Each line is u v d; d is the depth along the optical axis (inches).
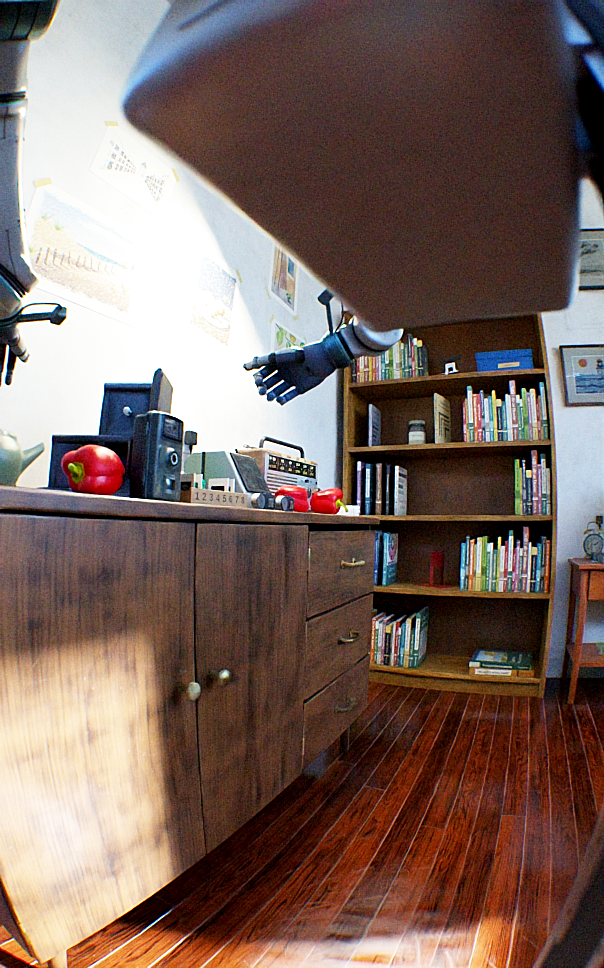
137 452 23.98
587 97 5.24
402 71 3.84
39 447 19.51
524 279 8.65
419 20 2.99
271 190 6.53
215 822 23.25
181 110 4.55
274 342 64.95
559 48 2.91
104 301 36.55
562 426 75.29
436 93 4.13
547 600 66.55
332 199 6.75
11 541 14.07
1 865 10.28
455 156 5.32
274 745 30.51
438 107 4.38
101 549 18.13
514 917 18.46
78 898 12.91
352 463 85.14
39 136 26.53
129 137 36.11
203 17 3.66
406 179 6.05
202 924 19.60
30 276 16.61
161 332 43.85
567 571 72.40
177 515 22.31
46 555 15.50
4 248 14.82
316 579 37.61
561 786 35.09
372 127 4.95
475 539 73.65
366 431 92.98
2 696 12.77
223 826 23.93
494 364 72.85
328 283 9.91
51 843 12.82
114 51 30.99
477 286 9.33
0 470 16.44
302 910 21.97
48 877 12.00
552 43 2.85
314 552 37.34
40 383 31.10
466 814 33.62
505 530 78.00
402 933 19.00
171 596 22.03
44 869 12.00
